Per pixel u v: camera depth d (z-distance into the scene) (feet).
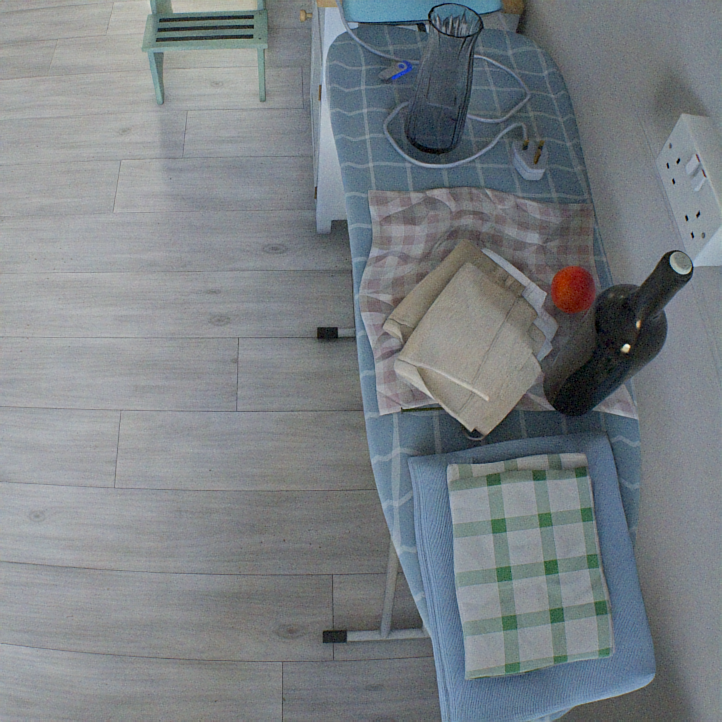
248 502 5.165
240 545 5.002
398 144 3.175
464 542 2.201
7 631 4.676
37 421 5.526
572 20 3.492
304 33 7.707
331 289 6.053
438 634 2.106
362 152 3.157
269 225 6.402
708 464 2.271
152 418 5.522
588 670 1.989
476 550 2.183
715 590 2.108
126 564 4.943
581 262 2.831
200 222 6.443
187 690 4.468
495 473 2.312
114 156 6.880
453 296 2.648
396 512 2.363
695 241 2.203
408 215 2.974
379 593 4.784
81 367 5.758
